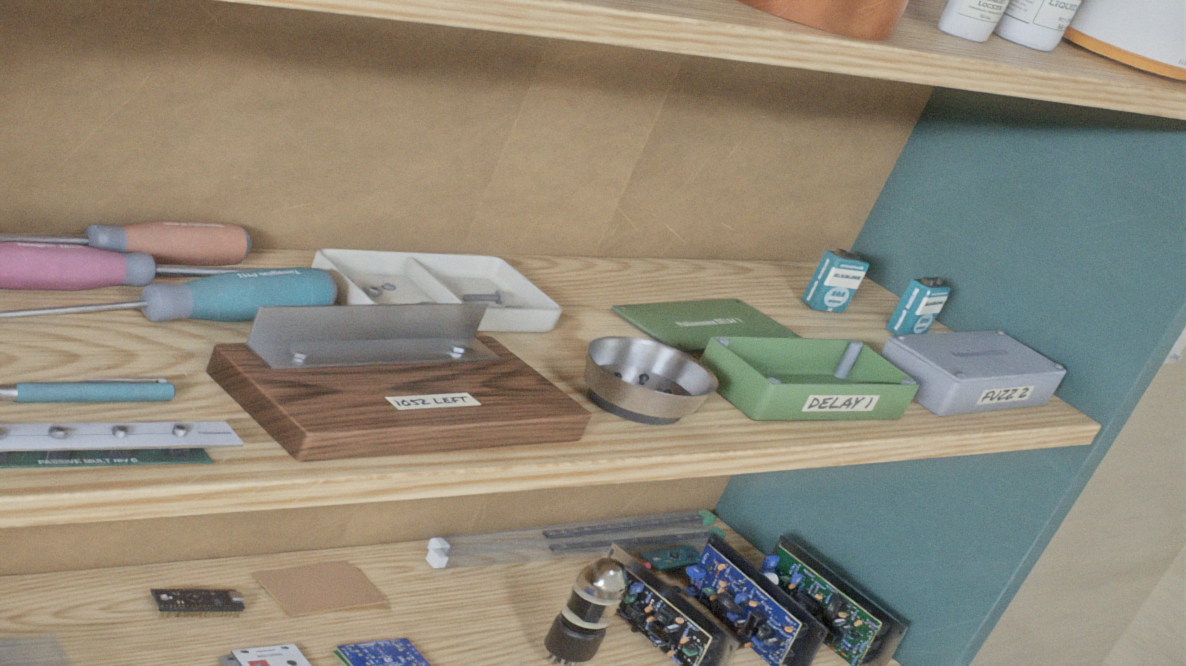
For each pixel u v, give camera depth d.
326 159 0.988
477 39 0.993
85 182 0.911
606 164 1.107
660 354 0.969
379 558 1.189
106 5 0.856
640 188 1.136
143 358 0.832
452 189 1.051
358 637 1.094
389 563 1.187
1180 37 0.961
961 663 1.225
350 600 1.125
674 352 0.967
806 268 1.256
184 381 0.823
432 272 1.028
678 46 0.733
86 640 1.007
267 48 0.922
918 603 1.246
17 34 0.839
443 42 0.982
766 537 1.356
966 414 1.079
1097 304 1.136
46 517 0.702
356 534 1.190
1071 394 1.151
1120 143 1.121
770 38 0.759
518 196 1.083
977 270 1.207
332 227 1.020
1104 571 1.922
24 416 0.748
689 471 0.917
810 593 1.259
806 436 0.976
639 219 1.153
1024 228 1.178
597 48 1.045
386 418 0.811
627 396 0.912
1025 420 1.099
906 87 1.216
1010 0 0.928
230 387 0.820
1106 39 0.970
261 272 0.900
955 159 1.220
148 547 1.093
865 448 0.995
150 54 0.886
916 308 1.164
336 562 1.163
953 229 1.222
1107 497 1.814
